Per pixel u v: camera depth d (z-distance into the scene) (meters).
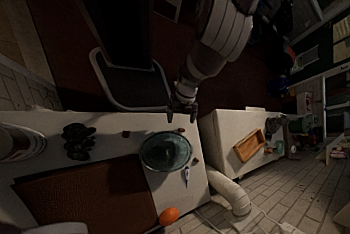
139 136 0.479
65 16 0.788
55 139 0.349
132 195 0.453
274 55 2.184
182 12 1.284
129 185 0.446
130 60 0.772
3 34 0.655
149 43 0.672
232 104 1.790
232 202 0.537
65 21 0.788
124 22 0.531
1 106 0.439
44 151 0.337
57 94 0.757
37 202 0.323
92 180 0.386
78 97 0.830
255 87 2.155
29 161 0.322
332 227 0.450
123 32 0.576
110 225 0.416
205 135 0.921
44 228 0.092
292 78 2.902
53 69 0.762
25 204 0.314
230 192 0.561
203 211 0.640
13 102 0.484
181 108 0.461
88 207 0.382
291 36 2.552
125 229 0.441
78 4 0.449
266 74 2.383
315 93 2.537
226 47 0.204
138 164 0.463
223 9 0.165
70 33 0.803
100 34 0.563
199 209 0.662
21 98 0.520
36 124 0.328
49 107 0.665
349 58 2.076
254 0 0.180
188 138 0.612
